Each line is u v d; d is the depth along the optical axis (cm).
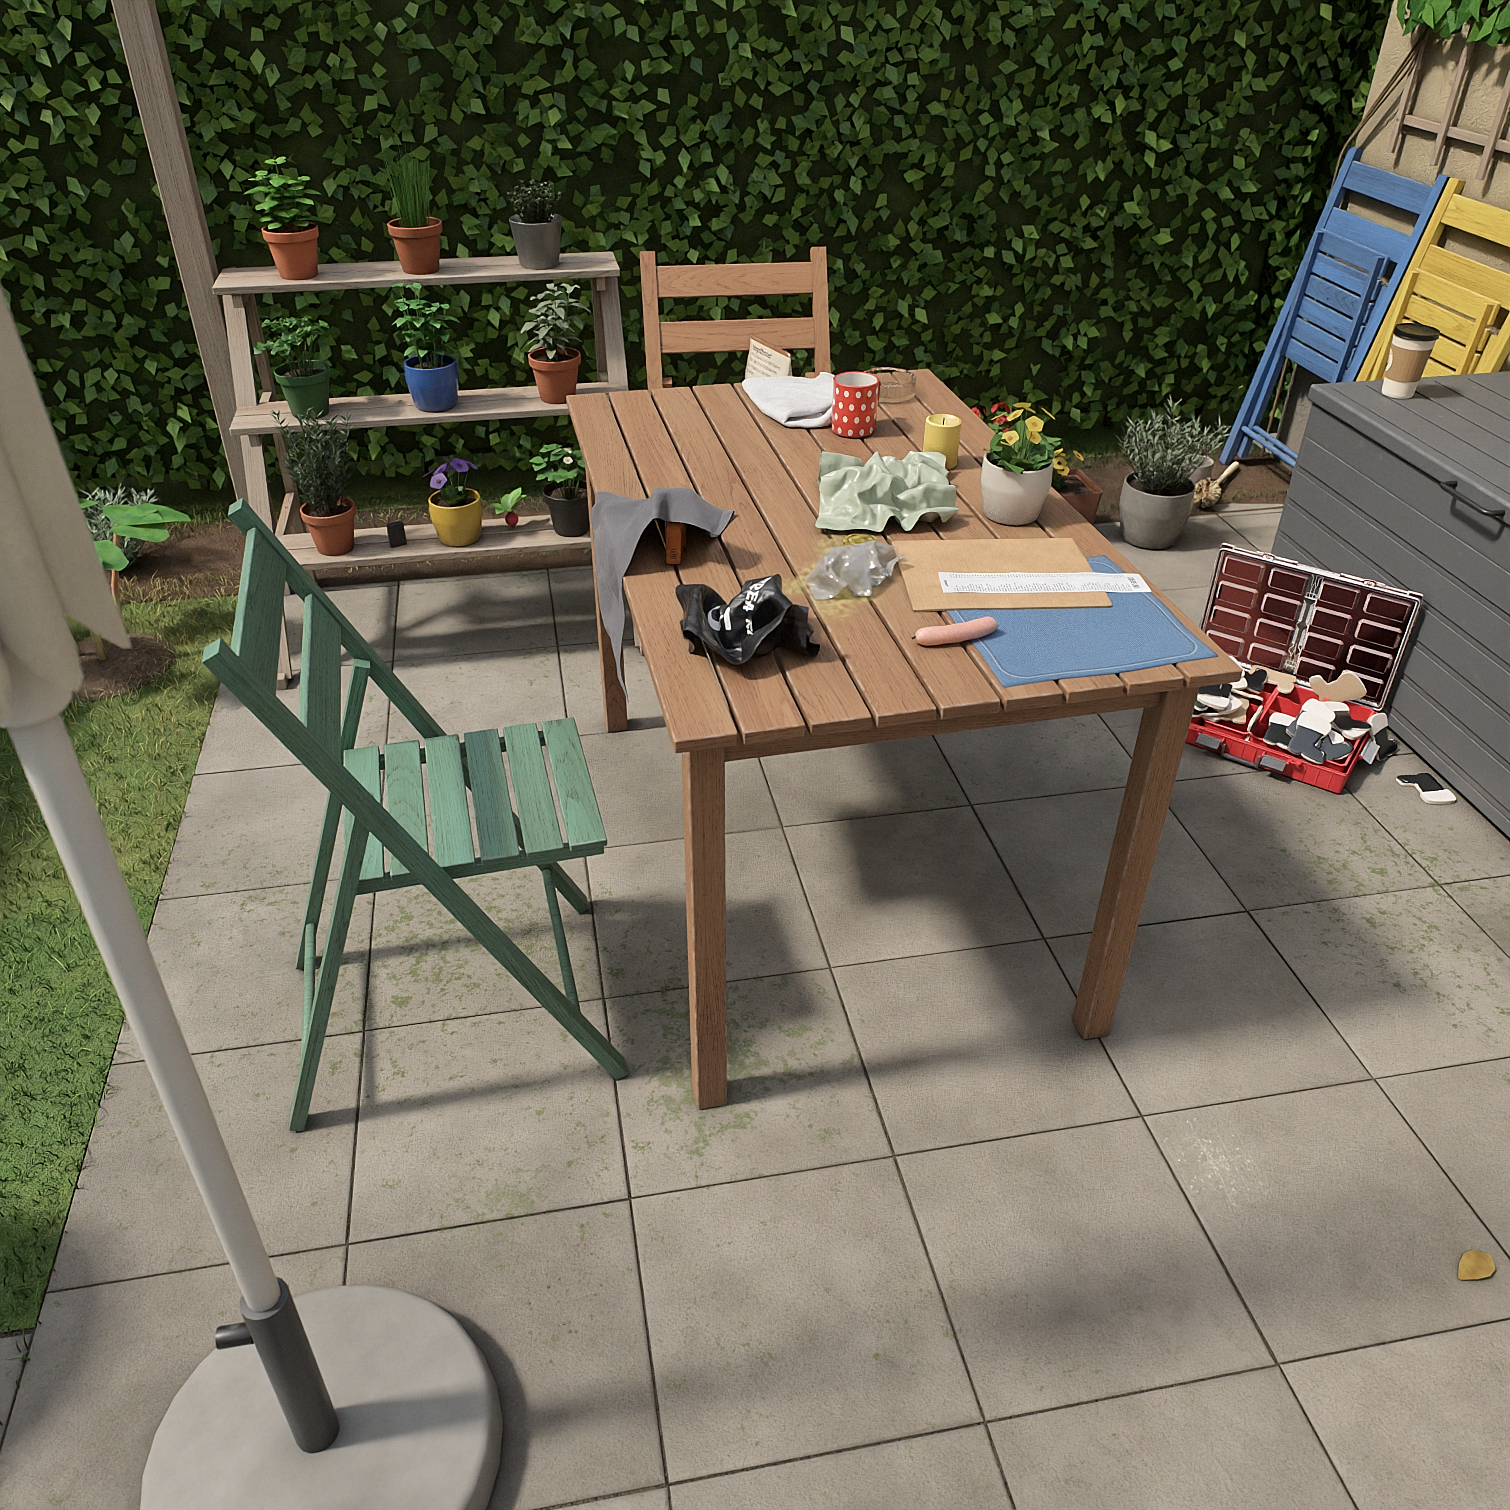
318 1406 140.2
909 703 152.5
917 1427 154.1
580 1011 194.5
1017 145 348.1
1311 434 292.5
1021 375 392.3
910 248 362.9
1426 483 257.0
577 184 336.3
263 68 304.5
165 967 217.9
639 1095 195.6
